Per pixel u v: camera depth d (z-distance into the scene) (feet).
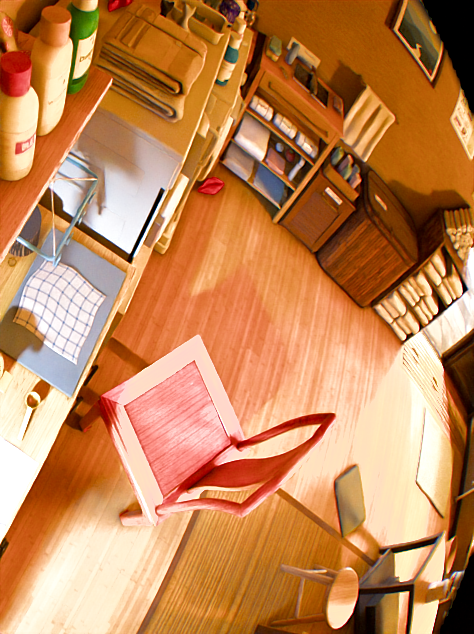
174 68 2.777
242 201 7.838
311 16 4.853
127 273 4.144
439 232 4.720
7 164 2.219
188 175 3.233
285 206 7.226
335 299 7.268
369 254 6.206
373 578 5.073
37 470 3.596
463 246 4.226
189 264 7.356
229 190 7.901
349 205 5.994
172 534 6.016
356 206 6.090
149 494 4.775
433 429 6.330
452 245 4.523
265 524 6.011
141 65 2.844
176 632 5.546
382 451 6.291
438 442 6.217
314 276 7.402
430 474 5.994
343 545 5.789
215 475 4.423
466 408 6.361
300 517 6.012
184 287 7.219
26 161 2.234
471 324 7.336
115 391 5.134
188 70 2.775
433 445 6.204
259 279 7.322
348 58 4.823
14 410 3.742
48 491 6.217
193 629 5.549
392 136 5.027
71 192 4.108
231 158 7.353
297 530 5.946
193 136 3.063
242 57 4.770
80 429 6.491
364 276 6.631
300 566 5.746
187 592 5.736
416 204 5.374
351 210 6.041
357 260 6.547
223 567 5.830
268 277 7.343
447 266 4.868
